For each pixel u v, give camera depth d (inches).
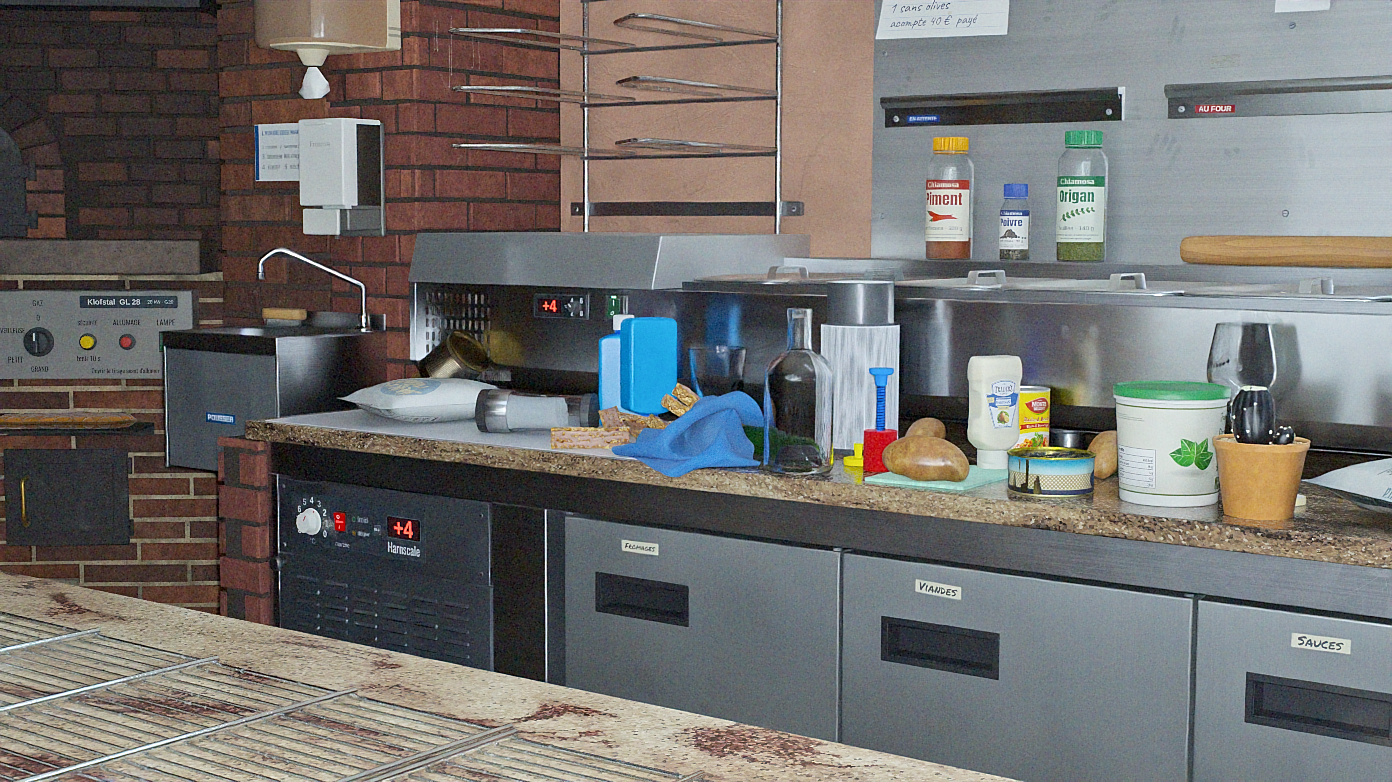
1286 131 105.34
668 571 95.31
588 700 44.96
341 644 50.76
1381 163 102.30
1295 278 102.00
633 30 133.32
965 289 99.38
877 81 121.32
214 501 150.96
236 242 137.83
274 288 136.11
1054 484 83.08
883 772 39.20
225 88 137.31
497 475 102.33
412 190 126.25
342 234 130.13
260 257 126.37
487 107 131.69
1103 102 111.50
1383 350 85.20
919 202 120.13
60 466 149.02
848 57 122.59
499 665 103.27
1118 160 111.62
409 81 125.70
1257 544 75.33
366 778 38.08
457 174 129.42
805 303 104.28
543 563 100.65
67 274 141.43
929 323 99.55
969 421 91.56
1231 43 106.87
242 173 136.82
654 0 131.96
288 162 133.52
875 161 121.89
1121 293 94.00
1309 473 91.33
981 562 84.39
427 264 122.44
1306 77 104.42
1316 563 75.06
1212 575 77.77
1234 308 90.77
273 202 134.84
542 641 101.15
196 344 125.66
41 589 58.08
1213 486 80.86
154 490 150.50
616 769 39.35
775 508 91.11
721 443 92.44
